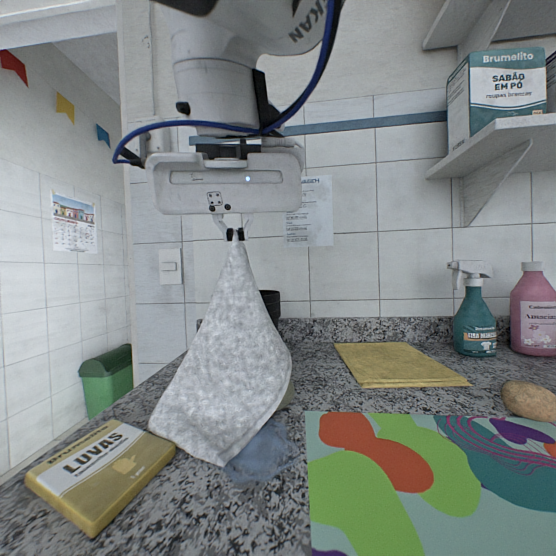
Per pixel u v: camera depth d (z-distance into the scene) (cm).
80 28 78.3
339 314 58.2
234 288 27.5
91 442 23.3
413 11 55.4
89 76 161.9
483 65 43.7
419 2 55.2
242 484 19.6
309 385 36.0
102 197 170.5
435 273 55.6
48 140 134.2
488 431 24.7
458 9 46.0
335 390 34.2
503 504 17.2
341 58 57.5
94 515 16.1
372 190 56.7
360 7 56.7
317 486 19.1
